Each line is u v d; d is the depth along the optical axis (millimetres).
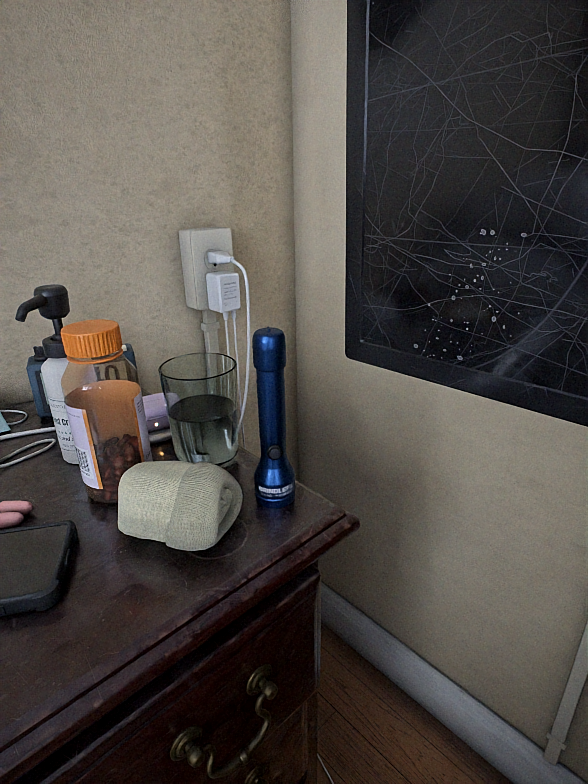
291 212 847
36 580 320
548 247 227
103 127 601
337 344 870
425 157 253
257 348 355
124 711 293
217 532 344
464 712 887
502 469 700
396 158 265
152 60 618
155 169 661
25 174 559
